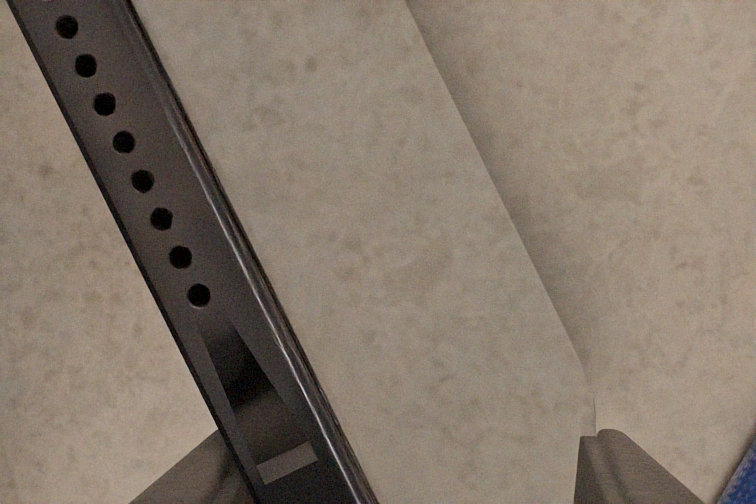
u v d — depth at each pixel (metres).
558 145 0.372
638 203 0.371
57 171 0.379
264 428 0.124
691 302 0.372
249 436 0.124
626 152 0.371
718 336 0.372
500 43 0.371
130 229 0.124
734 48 0.368
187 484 0.124
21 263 0.381
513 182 0.373
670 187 0.371
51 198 0.380
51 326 0.382
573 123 0.371
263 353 0.124
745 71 0.368
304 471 0.124
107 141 0.123
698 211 0.371
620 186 0.371
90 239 0.380
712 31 0.368
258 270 0.125
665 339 0.373
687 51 0.369
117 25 0.123
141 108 0.123
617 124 0.371
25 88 0.378
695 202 0.370
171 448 0.382
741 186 0.370
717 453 0.374
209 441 0.136
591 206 0.372
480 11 0.371
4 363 0.383
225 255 0.123
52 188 0.380
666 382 0.373
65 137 0.379
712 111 0.369
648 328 0.373
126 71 0.123
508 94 0.372
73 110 0.123
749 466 0.369
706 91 0.369
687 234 0.371
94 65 0.125
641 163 0.371
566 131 0.371
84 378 0.382
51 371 0.382
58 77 0.123
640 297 0.373
